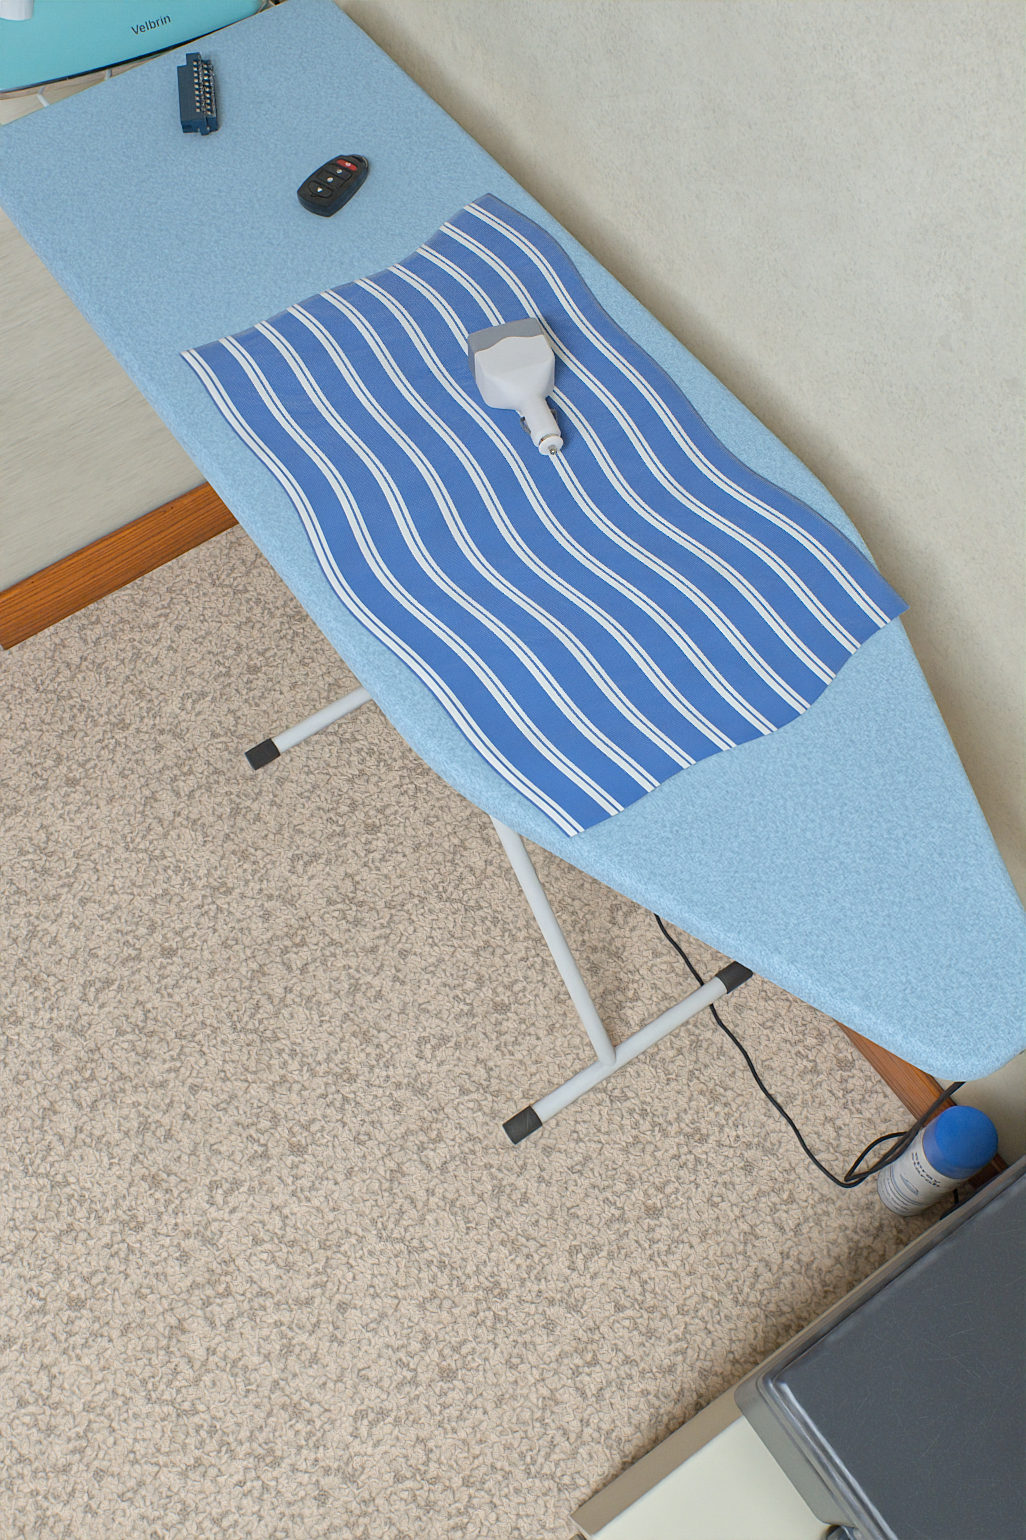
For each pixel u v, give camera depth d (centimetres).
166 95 121.3
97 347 170.3
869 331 98.5
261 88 121.5
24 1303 160.0
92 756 191.8
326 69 122.5
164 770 190.7
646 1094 169.9
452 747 91.8
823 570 97.6
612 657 94.7
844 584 97.0
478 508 100.5
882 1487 70.8
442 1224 163.4
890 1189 159.0
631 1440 152.8
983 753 115.1
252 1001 175.8
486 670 94.3
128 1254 162.3
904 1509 70.3
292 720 193.9
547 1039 173.1
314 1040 173.5
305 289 110.6
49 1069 172.2
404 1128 168.4
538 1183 165.3
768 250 103.3
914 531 106.7
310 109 120.2
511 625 95.9
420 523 100.0
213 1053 172.9
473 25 121.7
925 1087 159.9
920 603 111.2
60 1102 170.4
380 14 135.3
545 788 90.2
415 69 135.2
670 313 119.7
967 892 86.6
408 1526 149.4
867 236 93.3
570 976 160.9
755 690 93.3
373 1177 165.9
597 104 112.0
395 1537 148.9
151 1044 173.5
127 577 203.1
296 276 111.2
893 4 80.8
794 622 95.7
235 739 192.7
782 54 90.8
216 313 109.6
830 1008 84.4
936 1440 71.7
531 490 101.1
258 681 196.8
